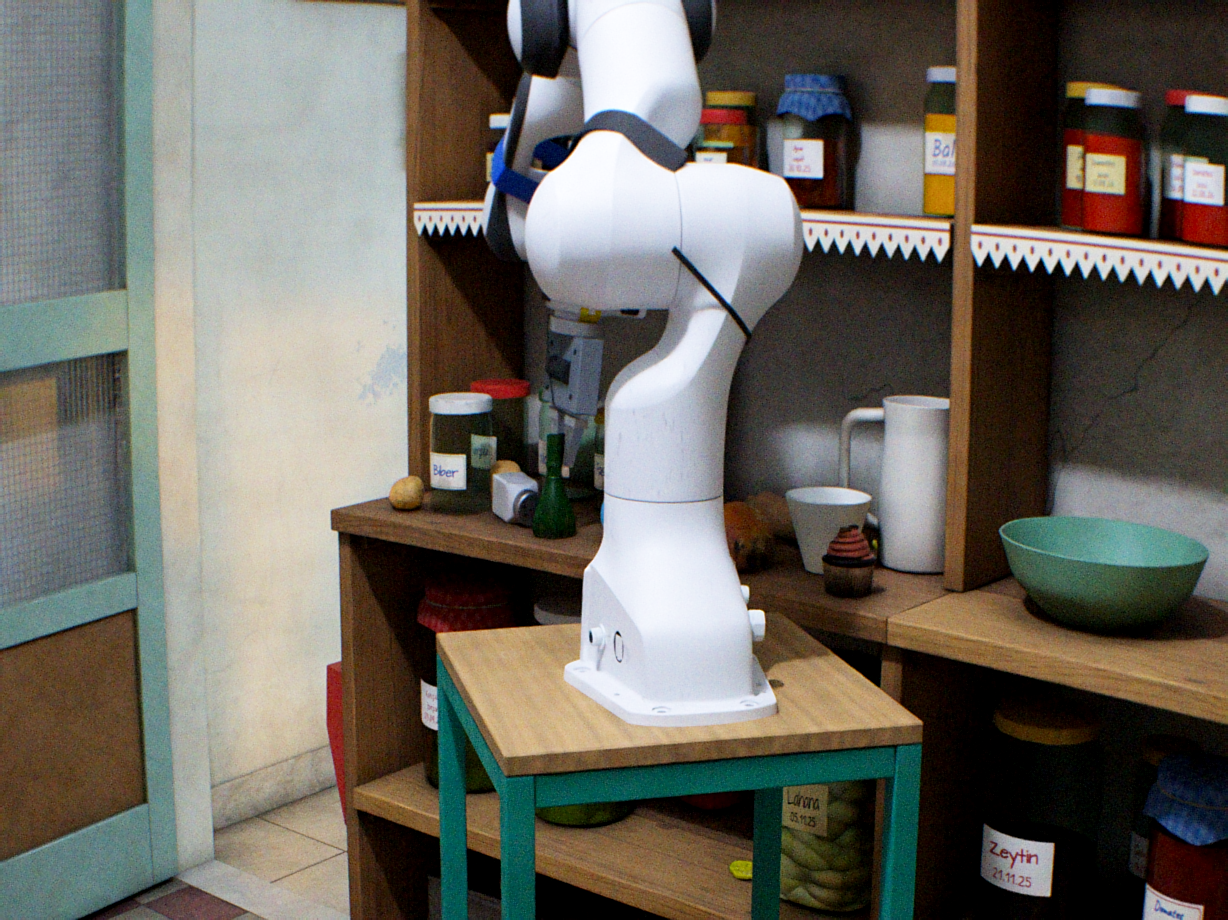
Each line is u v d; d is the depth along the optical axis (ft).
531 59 5.445
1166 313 6.519
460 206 7.738
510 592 8.088
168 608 11.339
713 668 4.810
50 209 10.443
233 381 11.967
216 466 11.984
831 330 7.558
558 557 7.111
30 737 10.412
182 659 11.512
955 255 6.237
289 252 12.157
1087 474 6.900
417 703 8.540
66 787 10.726
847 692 5.071
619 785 4.630
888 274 7.311
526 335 8.712
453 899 5.810
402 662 8.407
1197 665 5.679
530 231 4.764
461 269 8.259
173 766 11.602
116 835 11.114
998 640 5.901
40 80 9.596
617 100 4.851
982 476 6.514
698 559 4.920
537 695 5.010
